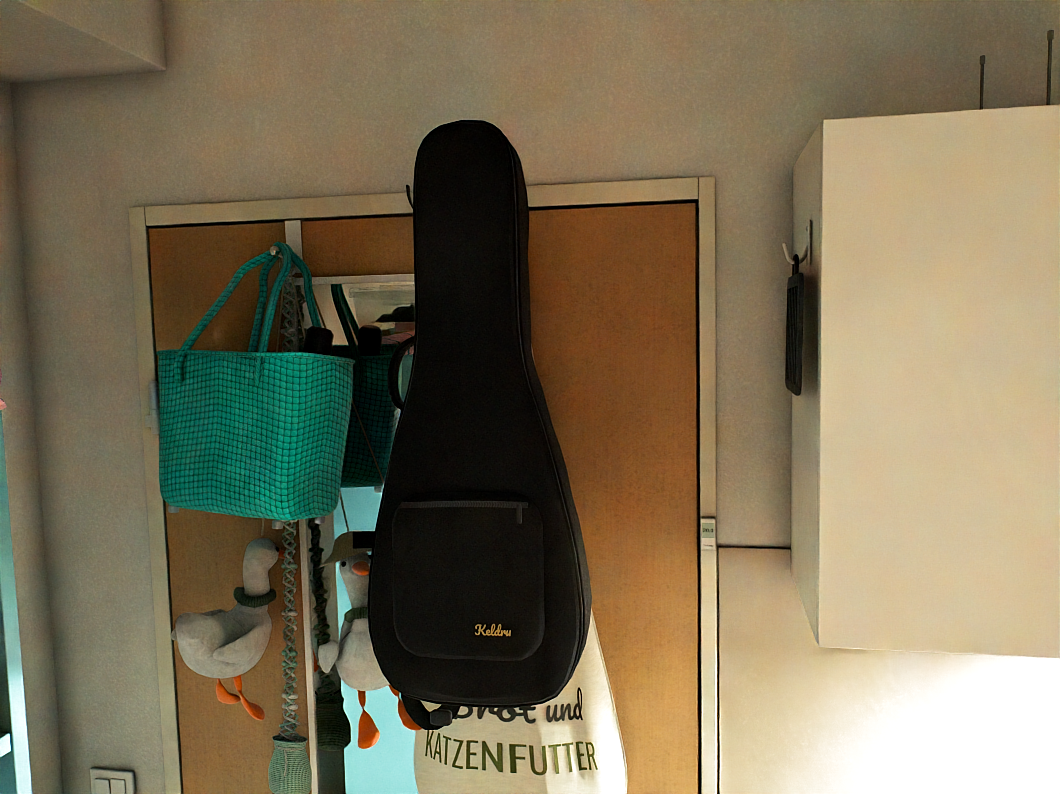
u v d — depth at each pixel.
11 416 1.356
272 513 1.107
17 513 1.367
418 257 1.070
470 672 1.029
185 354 1.185
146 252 1.330
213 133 1.299
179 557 1.370
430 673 1.042
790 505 1.188
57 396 1.393
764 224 1.160
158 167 1.321
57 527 1.416
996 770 1.163
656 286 1.188
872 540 0.892
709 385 1.186
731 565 1.205
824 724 1.201
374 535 1.078
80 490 1.401
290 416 1.096
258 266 1.297
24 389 1.382
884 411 0.878
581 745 1.143
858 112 1.124
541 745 1.141
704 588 1.213
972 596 0.878
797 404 1.098
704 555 1.209
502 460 1.030
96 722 1.437
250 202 1.289
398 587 1.047
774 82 1.140
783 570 1.192
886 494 0.885
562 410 1.229
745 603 1.206
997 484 0.864
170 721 1.400
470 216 1.048
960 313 0.855
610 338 1.206
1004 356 0.851
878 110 1.119
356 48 1.244
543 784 1.142
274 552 1.271
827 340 0.882
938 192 0.849
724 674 1.221
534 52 1.196
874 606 0.898
